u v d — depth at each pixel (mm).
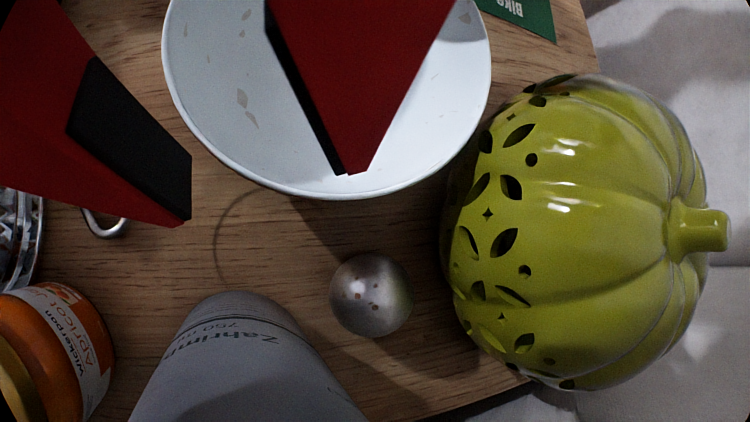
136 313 168
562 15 295
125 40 169
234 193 192
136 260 170
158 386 68
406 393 219
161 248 176
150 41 175
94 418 147
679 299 126
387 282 175
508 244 244
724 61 449
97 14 160
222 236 188
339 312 178
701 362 217
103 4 161
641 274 120
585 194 127
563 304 132
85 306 142
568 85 156
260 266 194
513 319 148
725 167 497
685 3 499
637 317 119
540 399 256
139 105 50
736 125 455
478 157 169
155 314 172
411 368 221
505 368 246
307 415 59
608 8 720
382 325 174
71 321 119
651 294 118
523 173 145
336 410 68
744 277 391
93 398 115
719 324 274
